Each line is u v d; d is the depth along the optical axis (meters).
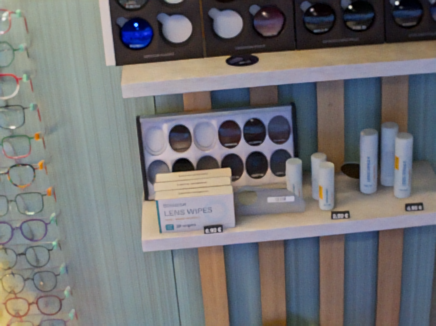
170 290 2.079
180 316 2.118
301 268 2.069
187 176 1.803
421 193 1.828
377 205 1.801
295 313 2.132
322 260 2.036
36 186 1.929
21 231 1.824
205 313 2.091
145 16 1.636
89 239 2.001
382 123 1.877
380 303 2.106
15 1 1.728
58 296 2.072
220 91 1.846
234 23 1.667
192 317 2.121
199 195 1.735
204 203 1.740
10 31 1.757
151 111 1.859
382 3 1.646
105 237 2.000
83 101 1.840
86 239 2.000
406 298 2.130
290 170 1.783
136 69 1.648
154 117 1.819
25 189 1.931
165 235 1.762
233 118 1.834
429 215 1.763
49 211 1.961
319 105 1.850
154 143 1.858
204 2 1.633
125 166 1.917
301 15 1.648
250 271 2.065
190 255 2.035
